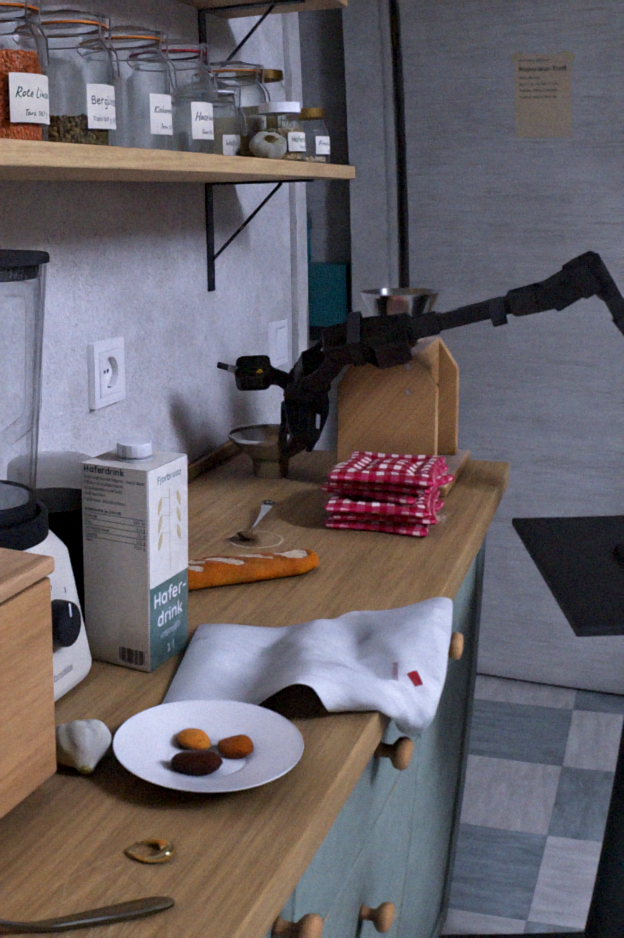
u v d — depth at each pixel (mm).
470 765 2163
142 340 1416
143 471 871
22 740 651
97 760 714
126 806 668
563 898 1622
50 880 585
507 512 2557
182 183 1527
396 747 856
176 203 1509
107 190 1328
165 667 893
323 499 1389
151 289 1439
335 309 2834
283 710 794
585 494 2425
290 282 1961
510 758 2166
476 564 1415
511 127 2485
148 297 1431
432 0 2581
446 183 2606
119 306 1358
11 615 639
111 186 1337
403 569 1094
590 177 2370
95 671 893
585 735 2212
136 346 1401
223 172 1106
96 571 908
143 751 722
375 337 1305
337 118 2844
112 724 791
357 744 728
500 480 1414
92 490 904
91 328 1294
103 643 910
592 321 2393
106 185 1326
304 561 1097
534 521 1425
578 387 2425
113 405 1346
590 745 2162
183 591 924
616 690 2379
